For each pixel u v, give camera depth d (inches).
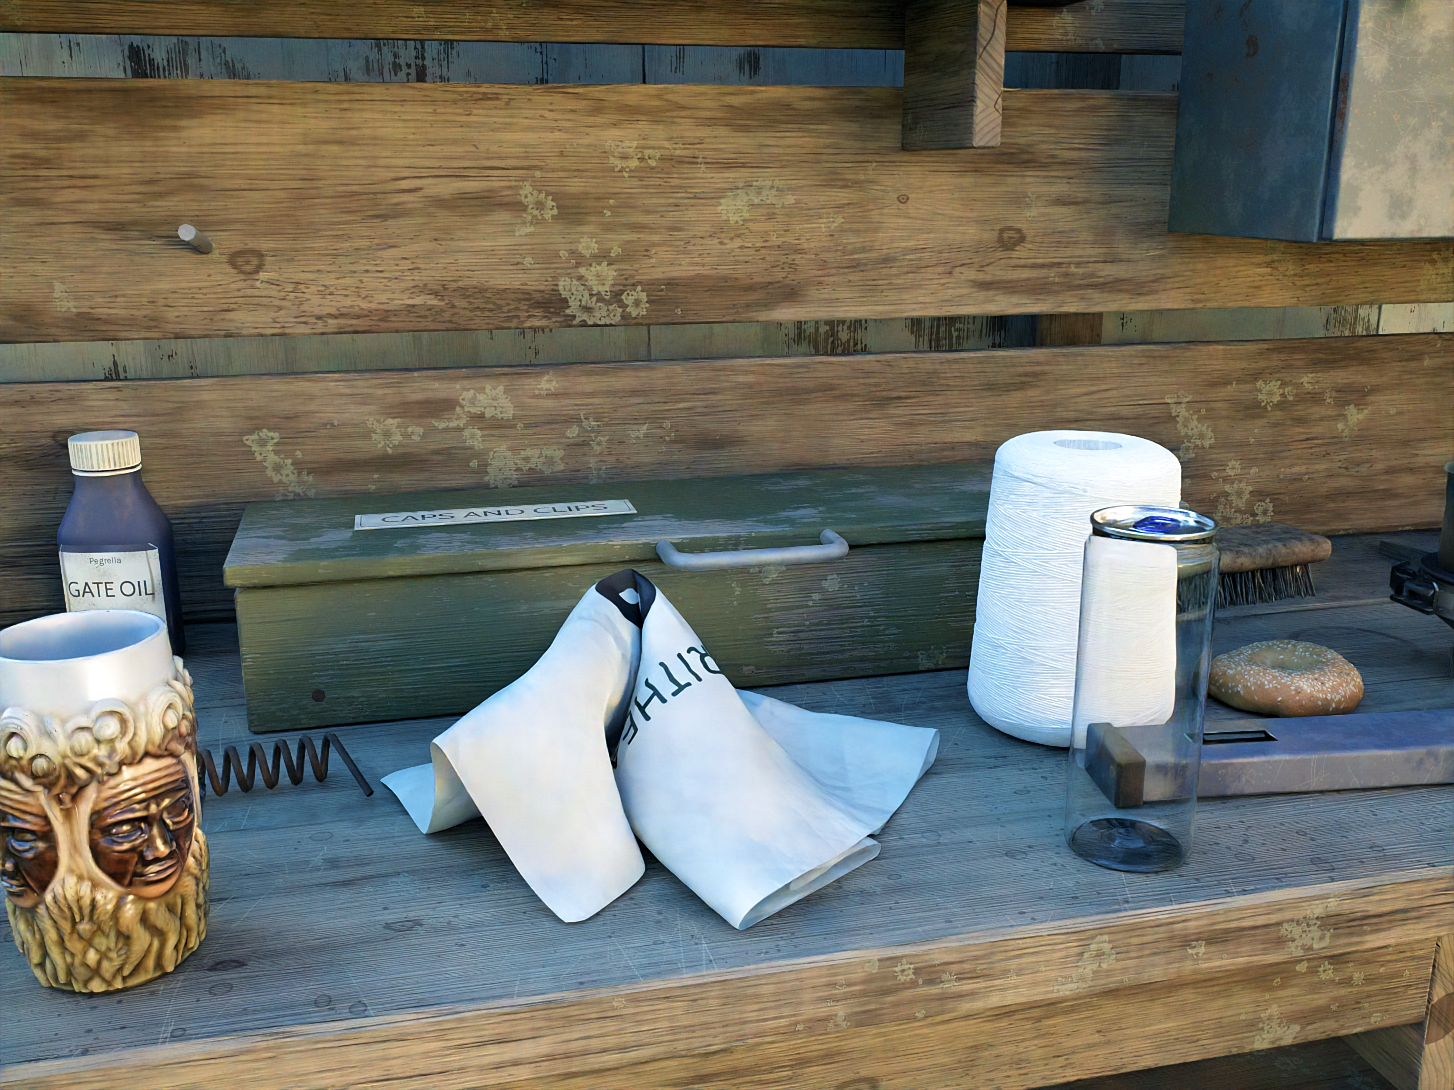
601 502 34.36
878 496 35.26
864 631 33.47
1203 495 44.30
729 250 38.50
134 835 20.01
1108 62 49.37
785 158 38.19
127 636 21.55
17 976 21.25
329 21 34.50
